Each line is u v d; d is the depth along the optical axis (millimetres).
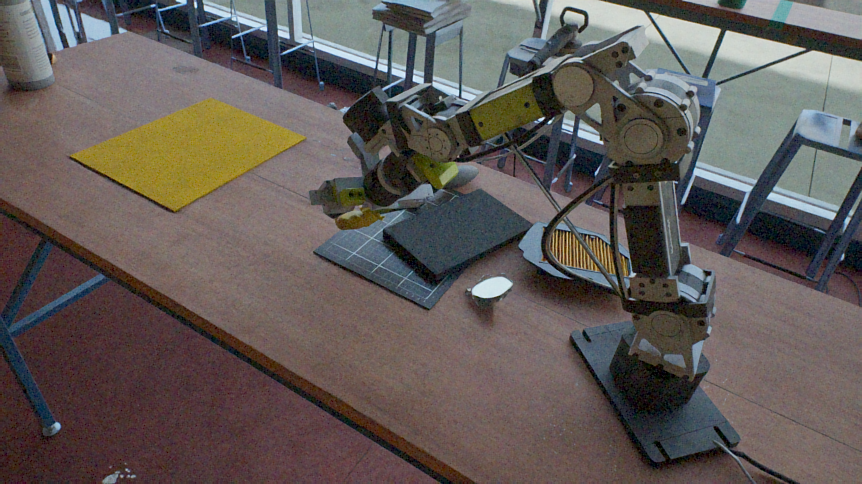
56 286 2295
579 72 572
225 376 2030
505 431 715
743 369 827
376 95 752
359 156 857
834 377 831
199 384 1996
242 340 792
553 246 968
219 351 2112
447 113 706
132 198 1017
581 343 824
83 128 1184
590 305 903
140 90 1333
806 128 2212
